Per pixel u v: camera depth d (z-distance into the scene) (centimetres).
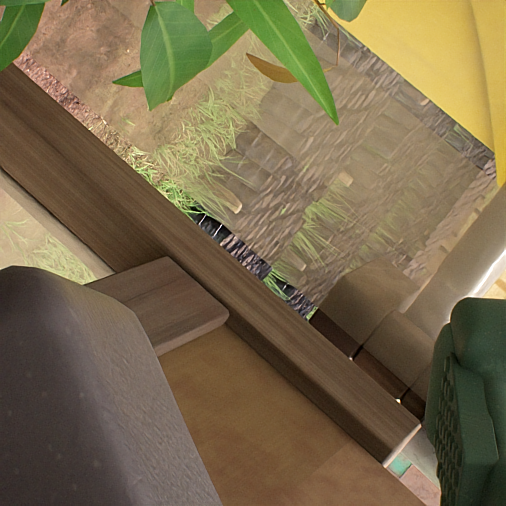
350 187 580.6
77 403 6.6
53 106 102.8
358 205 600.0
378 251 746.4
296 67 74.5
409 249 830.1
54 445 6.6
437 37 179.4
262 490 78.1
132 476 6.6
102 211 96.1
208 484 8.3
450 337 21.5
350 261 677.0
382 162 572.3
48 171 97.5
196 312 89.2
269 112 426.5
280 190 455.9
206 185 435.1
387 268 107.1
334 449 87.4
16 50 58.8
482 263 98.4
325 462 85.2
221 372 86.9
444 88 182.1
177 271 92.7
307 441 86.1
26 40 58.8
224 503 74.6
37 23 58.5
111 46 306.8
